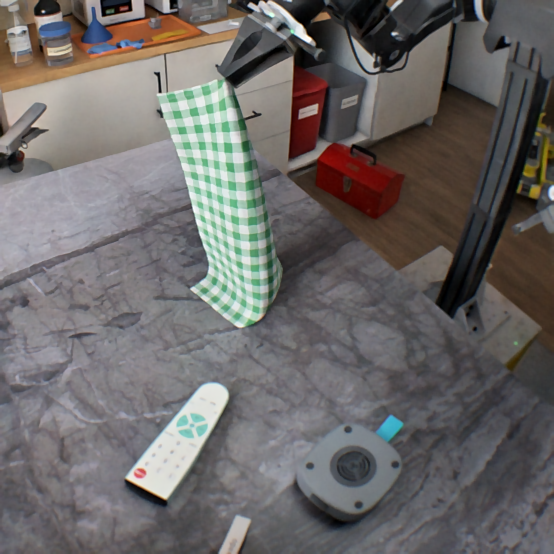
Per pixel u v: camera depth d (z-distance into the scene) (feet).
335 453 1.528
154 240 2.949
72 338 2.319
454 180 6.986
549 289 4.734
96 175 3.611
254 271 2.254
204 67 5.784
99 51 5.220
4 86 4.842
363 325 2.215
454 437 1.569
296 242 2.819
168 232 3.005
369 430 1.589
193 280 2.632
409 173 7.299
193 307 2.459
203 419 1.822
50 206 3.313
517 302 4.703
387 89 7.400
